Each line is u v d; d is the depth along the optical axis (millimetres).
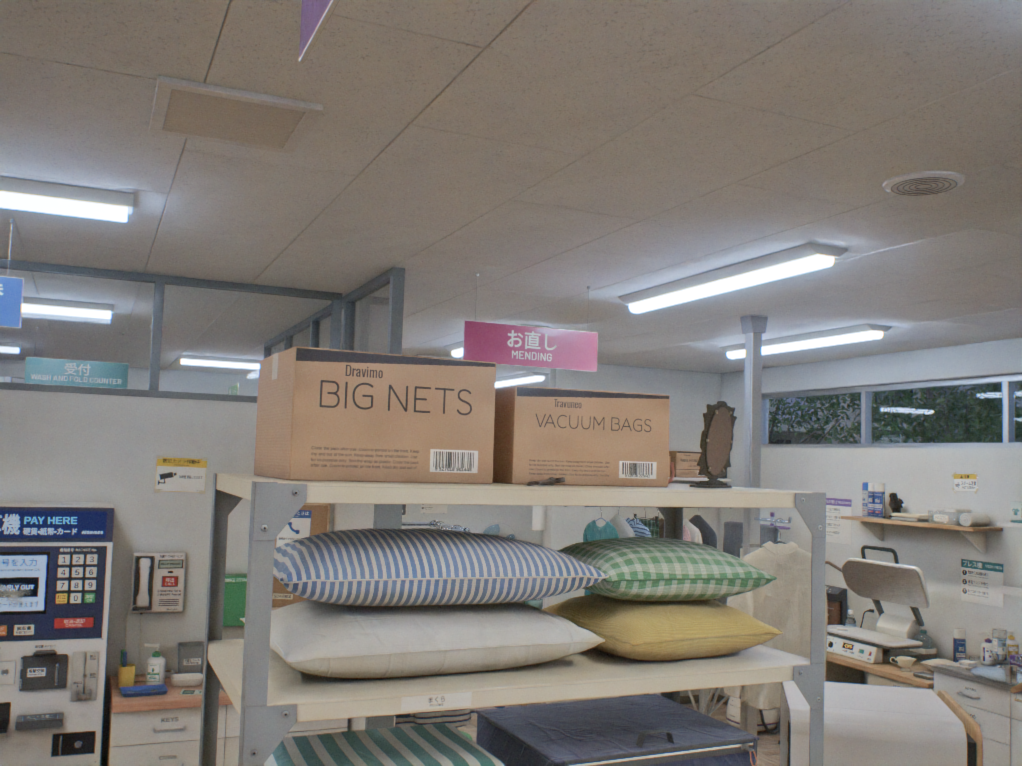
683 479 7094
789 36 1660
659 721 2134
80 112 2143
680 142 2225
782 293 4099
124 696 3571
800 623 4444
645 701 2312
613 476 1982
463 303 4629
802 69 1794
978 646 5306
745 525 4648
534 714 2162
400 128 2190
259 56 1813
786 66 1783
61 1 1608
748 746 2018
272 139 2265
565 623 1870
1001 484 5236
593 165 2418
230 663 1814
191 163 2503
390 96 1997
